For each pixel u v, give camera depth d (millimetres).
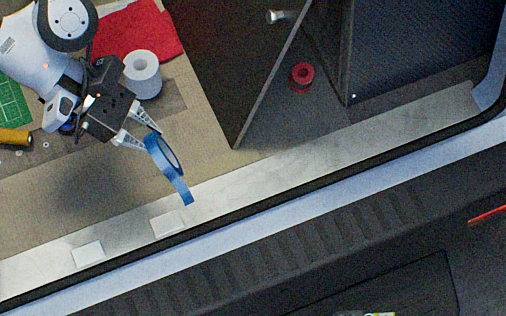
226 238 2440
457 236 2598
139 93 2495
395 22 2280
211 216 2392
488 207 2534
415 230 2463
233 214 2390
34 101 2522
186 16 2525
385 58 2381
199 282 2410
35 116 2506
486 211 2549
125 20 2597
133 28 2588
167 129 2483
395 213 2465
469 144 2522
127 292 2404
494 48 2385
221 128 2474
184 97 2516
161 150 2141
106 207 2407
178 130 2481
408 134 2462
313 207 2468
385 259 2535
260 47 2275
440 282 2579
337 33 2541
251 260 2428
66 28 1992
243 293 2399
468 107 2487
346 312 2537
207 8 2436
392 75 2452
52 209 2408
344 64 2378
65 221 2395
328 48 2524
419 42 2382
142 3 2606
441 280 2581
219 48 2421
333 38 2535
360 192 2482
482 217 2554
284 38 2192
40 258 2362
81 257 2356
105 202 2412
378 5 2205
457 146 2519
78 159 2457
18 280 2342
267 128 2477
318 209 2468
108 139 2155
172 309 2386
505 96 2419
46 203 2415
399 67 2435
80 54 2571
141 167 2445
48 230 2388
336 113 2488
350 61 2336
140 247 2367
